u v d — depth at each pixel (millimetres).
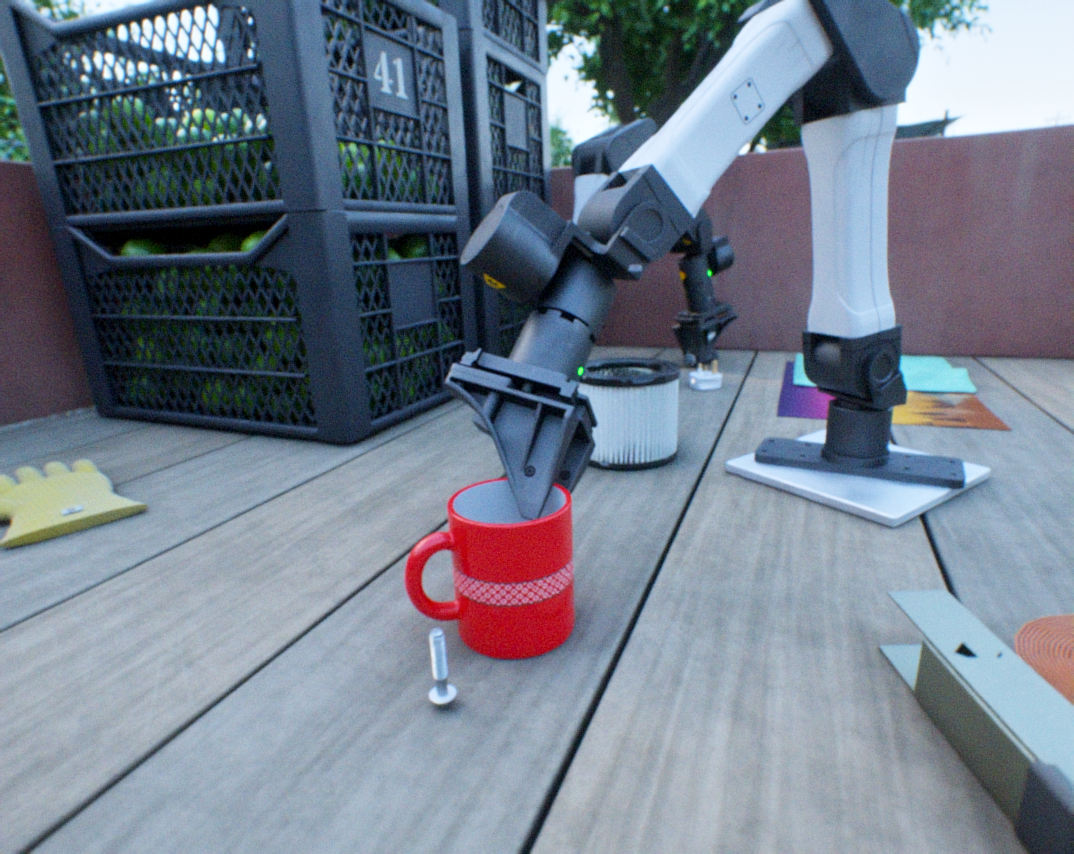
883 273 584
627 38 8813
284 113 720
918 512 567
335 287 776
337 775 311
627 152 1000
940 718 321
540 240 462
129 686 382
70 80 855
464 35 1017
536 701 357
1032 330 1209
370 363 860
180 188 827
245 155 769
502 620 385
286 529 592
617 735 330
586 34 8297
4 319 969
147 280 982
